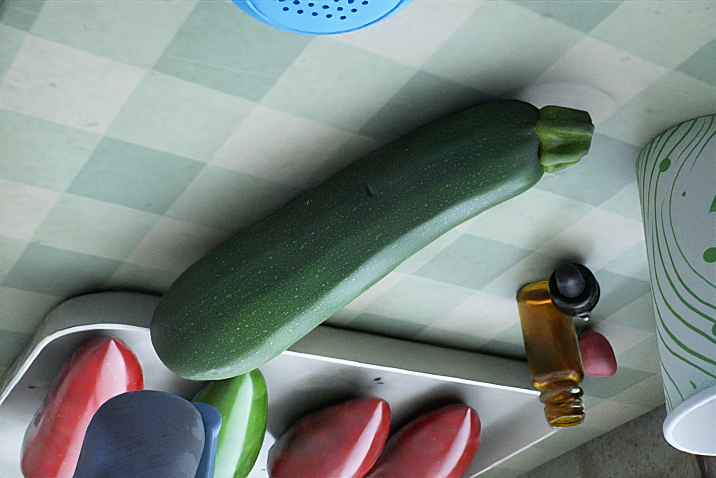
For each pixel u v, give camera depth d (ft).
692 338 1.224
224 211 1.436
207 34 1.140
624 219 1.548
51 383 1.827
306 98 1.247
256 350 1.406
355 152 1.347
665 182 1.337
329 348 1.695
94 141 1.281
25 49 1.135
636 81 1.275
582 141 1.214
